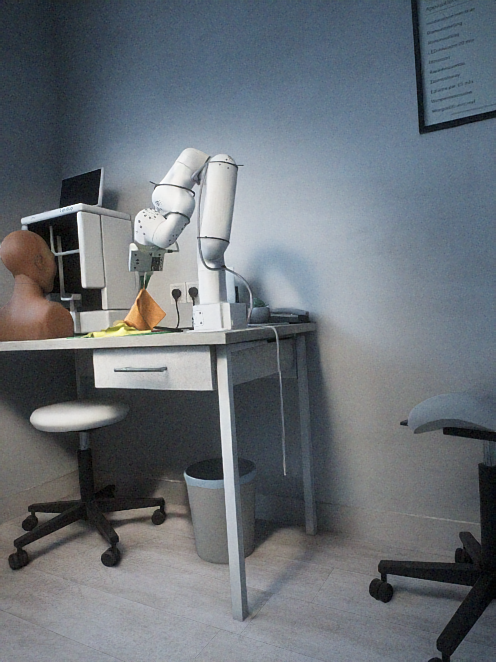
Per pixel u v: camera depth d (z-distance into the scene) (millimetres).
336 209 1610
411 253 1499
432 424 1080
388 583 1245
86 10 2122
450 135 1424
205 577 1421
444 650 938
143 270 1437
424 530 1514
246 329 1285
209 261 1343
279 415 1759
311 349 1683
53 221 1888
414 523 1528
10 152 2018
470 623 996
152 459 2075
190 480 1506
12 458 1970
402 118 1488
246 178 1771
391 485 1570
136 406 2103
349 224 1591
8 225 1998
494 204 1377
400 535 1552
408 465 1540
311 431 1700
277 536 1660
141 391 2083
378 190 1538
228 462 1195
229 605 1273
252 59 1731
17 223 2036
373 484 1600
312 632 1141
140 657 1089
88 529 1809
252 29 1725
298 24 1638
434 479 1502
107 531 1549
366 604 1238
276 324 1515
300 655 1065
